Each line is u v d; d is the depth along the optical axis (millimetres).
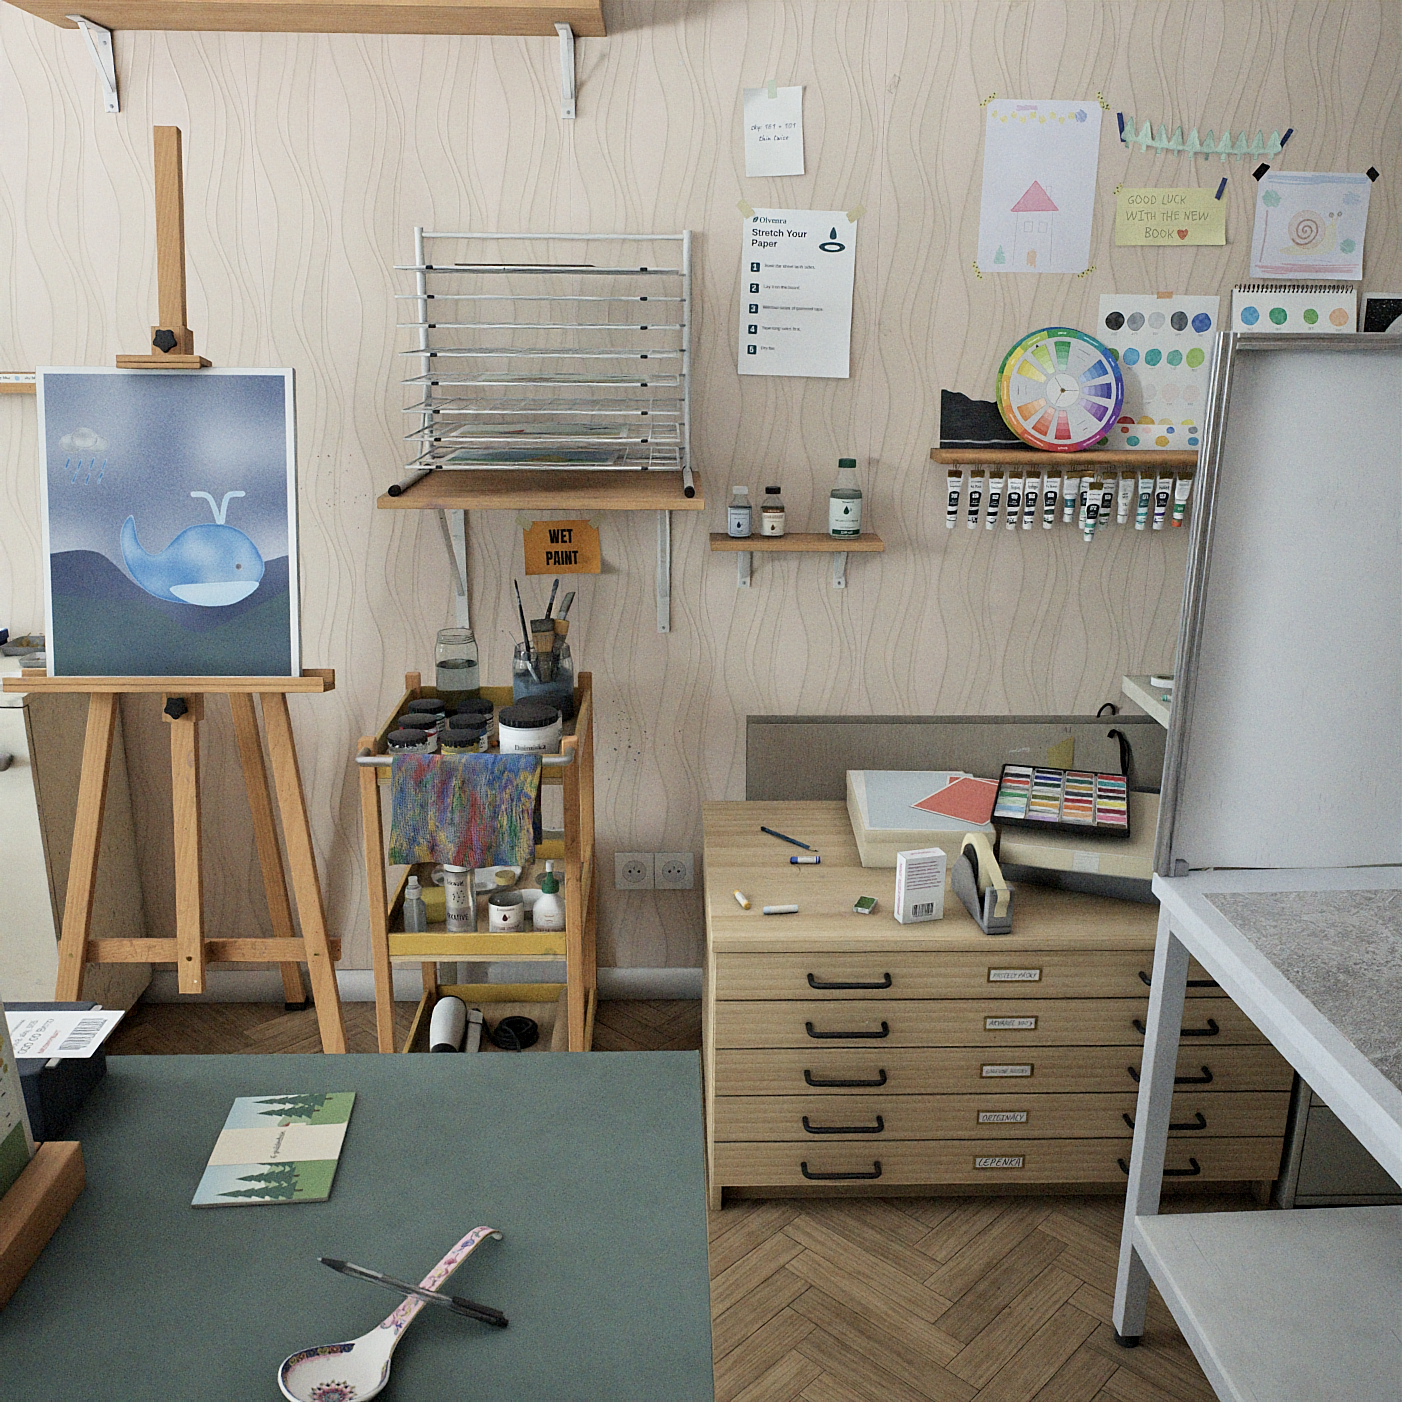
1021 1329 1962
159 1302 948
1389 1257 1783
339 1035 2242
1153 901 2179
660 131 2400
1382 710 1721
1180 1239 1814
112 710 2189
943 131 2414
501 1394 871
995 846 2411
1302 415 1604
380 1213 1043
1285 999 1434
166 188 2100
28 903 2364
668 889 2828
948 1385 1859
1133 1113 2160
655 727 2724
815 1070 2120
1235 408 1595
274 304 2466
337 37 2341
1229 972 1542
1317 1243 1808
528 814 2085
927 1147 2167
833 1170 2175
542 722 2139
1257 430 1606
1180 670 1672
